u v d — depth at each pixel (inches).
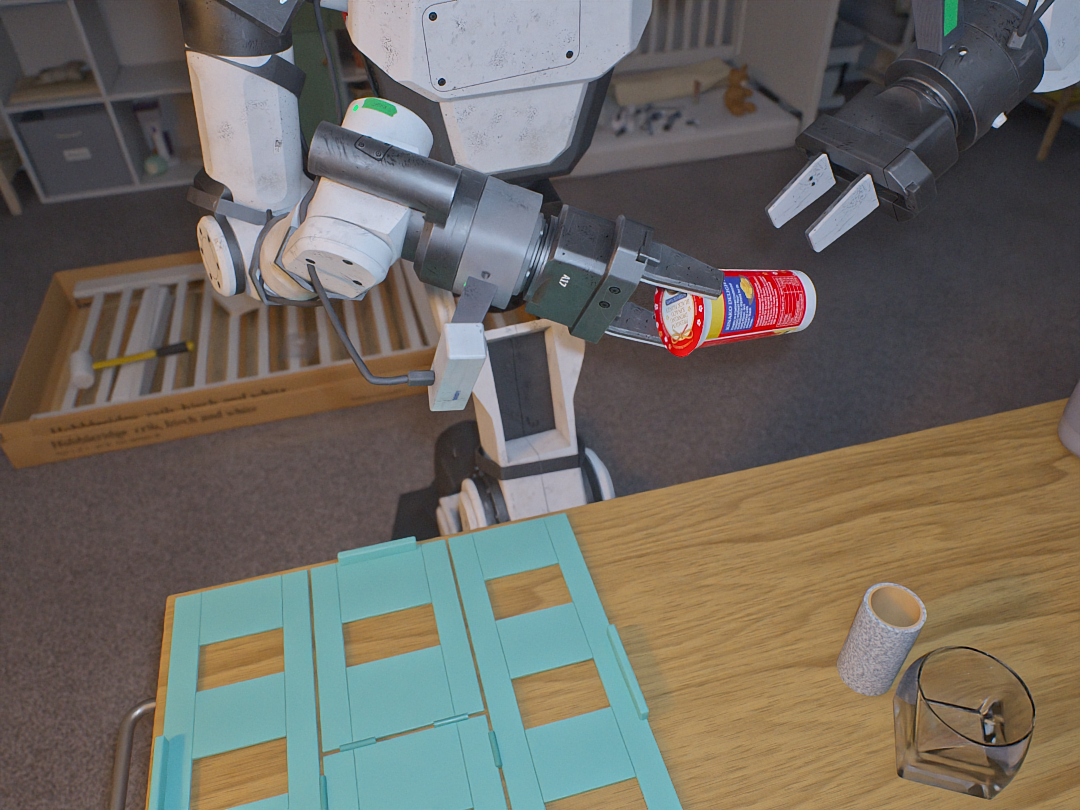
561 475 39.18
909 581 30.69
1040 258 104.12
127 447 79.94
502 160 30.20
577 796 24.80
